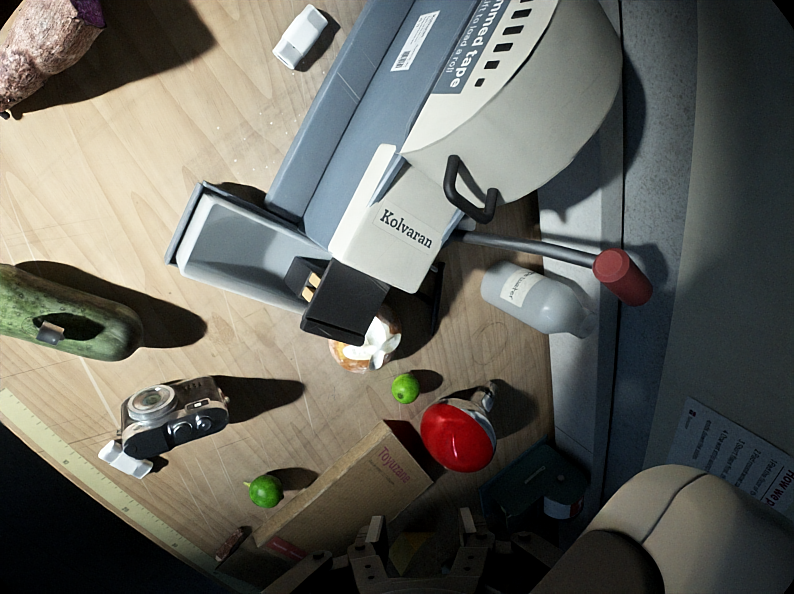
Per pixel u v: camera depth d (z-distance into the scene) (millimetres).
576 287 614
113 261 353
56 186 307
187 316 409
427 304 581
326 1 361
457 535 916
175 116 336
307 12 347
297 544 596
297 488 586
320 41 373
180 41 314
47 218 312
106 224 339
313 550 621
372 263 344
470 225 547
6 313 278
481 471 852
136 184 340
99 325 325
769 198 382
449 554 937
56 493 1255
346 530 644
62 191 311
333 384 546
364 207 325
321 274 397
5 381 335
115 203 337
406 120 320
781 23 279
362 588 135
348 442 605
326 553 180
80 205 322
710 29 344
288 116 386
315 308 365
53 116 287
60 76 278
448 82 290
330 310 374
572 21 246
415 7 372
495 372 736
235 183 385
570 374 747
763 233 406
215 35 326
